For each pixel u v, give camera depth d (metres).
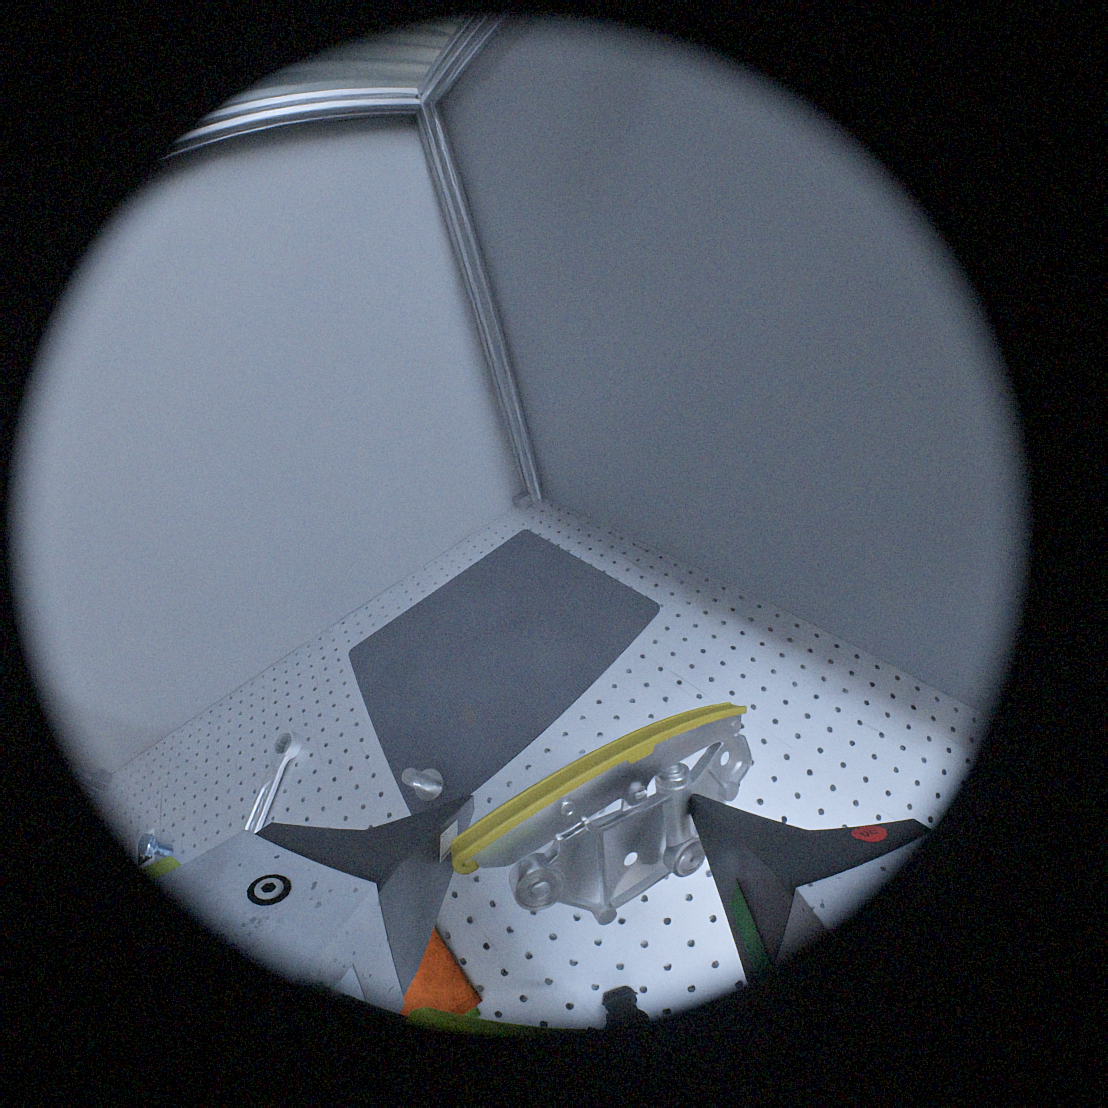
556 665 0.355
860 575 0.229
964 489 0.129
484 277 0.418
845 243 0.125
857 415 0.180
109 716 0.279
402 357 0.425
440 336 0.445
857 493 0.205
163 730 0.345
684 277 0.231
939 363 0.115
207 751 0.326
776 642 0.298
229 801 0.265
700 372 0.274
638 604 0.394
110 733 0.280
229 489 0.344
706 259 0.208
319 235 0.294
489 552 0.563
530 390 0.507
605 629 0.378
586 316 0.340
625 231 0.243
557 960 0.135
